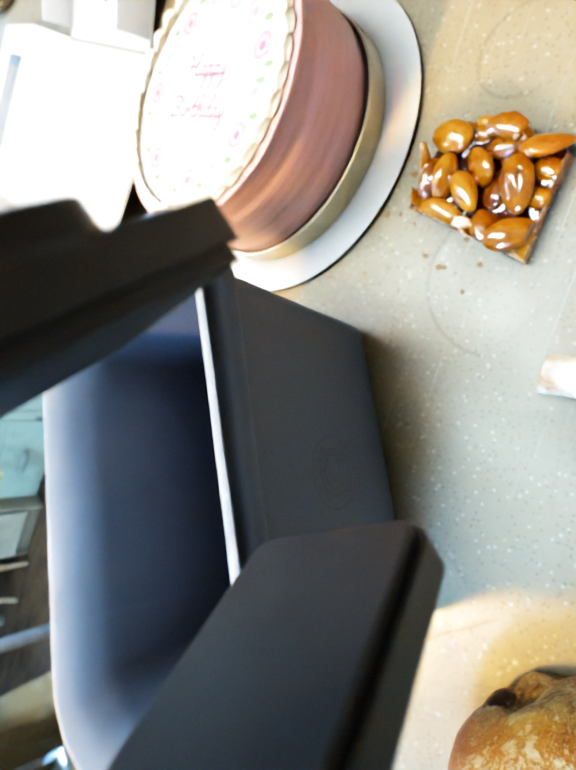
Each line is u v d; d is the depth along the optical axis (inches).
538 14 8.64
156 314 2.12
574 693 6.94
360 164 10.60
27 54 25.72
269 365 7.72
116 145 19.53
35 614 109.84
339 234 11.31
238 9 9.91
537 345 8.34
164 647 9.22
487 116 8.66
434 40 10.05
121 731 7.72
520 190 8.02
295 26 8.74
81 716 8.04
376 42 10.90
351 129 10.14
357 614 2.02
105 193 19.95
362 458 9.30
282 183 9.94
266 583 2.64
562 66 8.32
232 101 9.87
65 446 9.11
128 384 10.00
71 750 7.75
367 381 10.30
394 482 10.09
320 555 2.58
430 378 9.67
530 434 8.33
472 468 8.99
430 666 9.32
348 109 9.92
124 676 8.58
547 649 7.96
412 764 9.45
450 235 9.55
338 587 2.25
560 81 8.33
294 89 8.85
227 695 2.05
